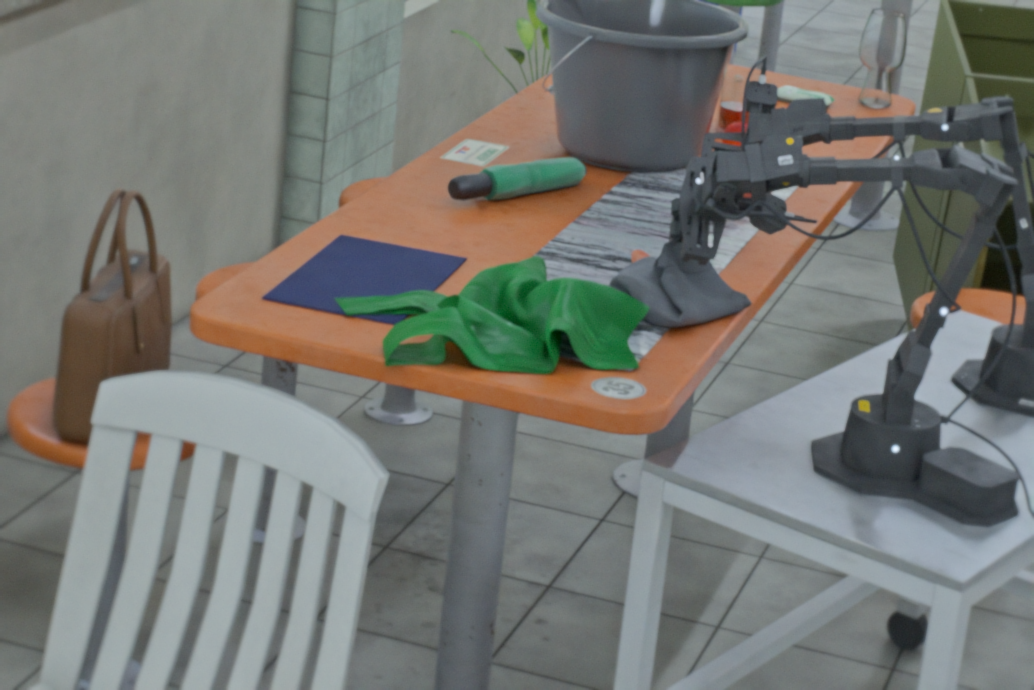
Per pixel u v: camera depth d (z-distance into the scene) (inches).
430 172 150.04
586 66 151.80
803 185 122.81
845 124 137.58
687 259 126.00
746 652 139.60
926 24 341.20
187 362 192.91
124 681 144.12
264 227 214.47
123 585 108.81
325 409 186.96
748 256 141.23
